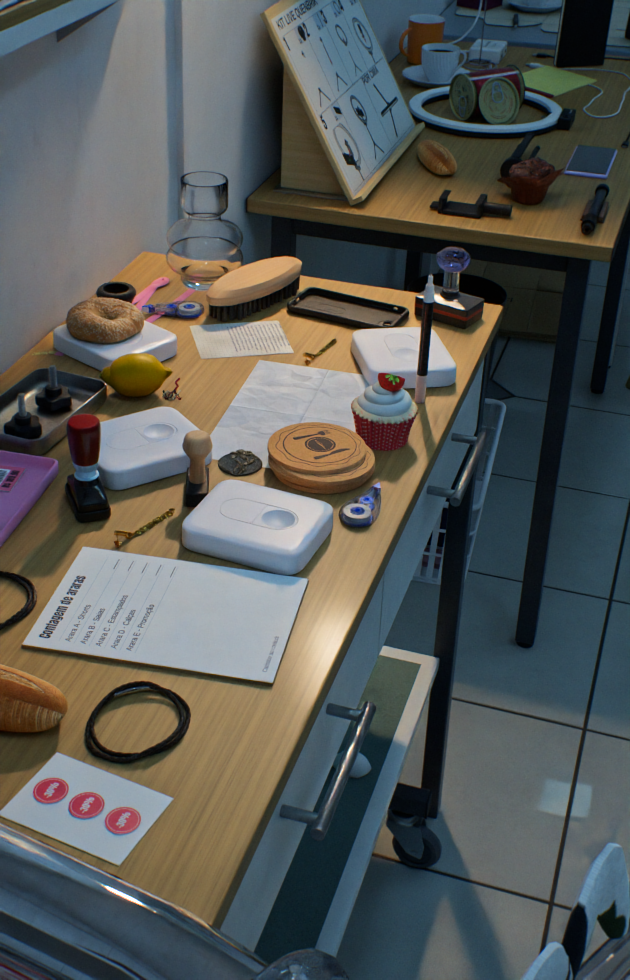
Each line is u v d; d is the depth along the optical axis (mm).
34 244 1582
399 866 2093
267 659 1119
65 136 1610
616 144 2577
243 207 2277
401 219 2206
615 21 3428
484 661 2525
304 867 1669
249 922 1047
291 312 1729
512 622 2632
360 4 2516
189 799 986
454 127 2594
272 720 1061
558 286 4010
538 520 2425
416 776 2260
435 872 2087
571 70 3031
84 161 1670
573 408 3404
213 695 1084
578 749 2333
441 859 2108
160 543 1267
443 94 2795
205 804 982
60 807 975
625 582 2761
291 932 1586
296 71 2179
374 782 1797
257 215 2357
